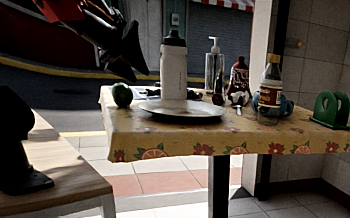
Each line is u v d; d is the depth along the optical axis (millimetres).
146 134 595
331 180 2307
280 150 771
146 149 605
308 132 800
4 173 531
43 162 636
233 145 702
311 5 1719
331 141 855
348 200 2177
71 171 615
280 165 2157
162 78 816
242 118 835
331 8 1791
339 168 2211
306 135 799
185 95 858
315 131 818
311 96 2022
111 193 588
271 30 1678
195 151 663
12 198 489
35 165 617
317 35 1834
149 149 609
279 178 2208
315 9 1744
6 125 508
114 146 576
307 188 2404
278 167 2156
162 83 822
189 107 830
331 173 2296
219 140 680
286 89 1903
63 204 528
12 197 492
